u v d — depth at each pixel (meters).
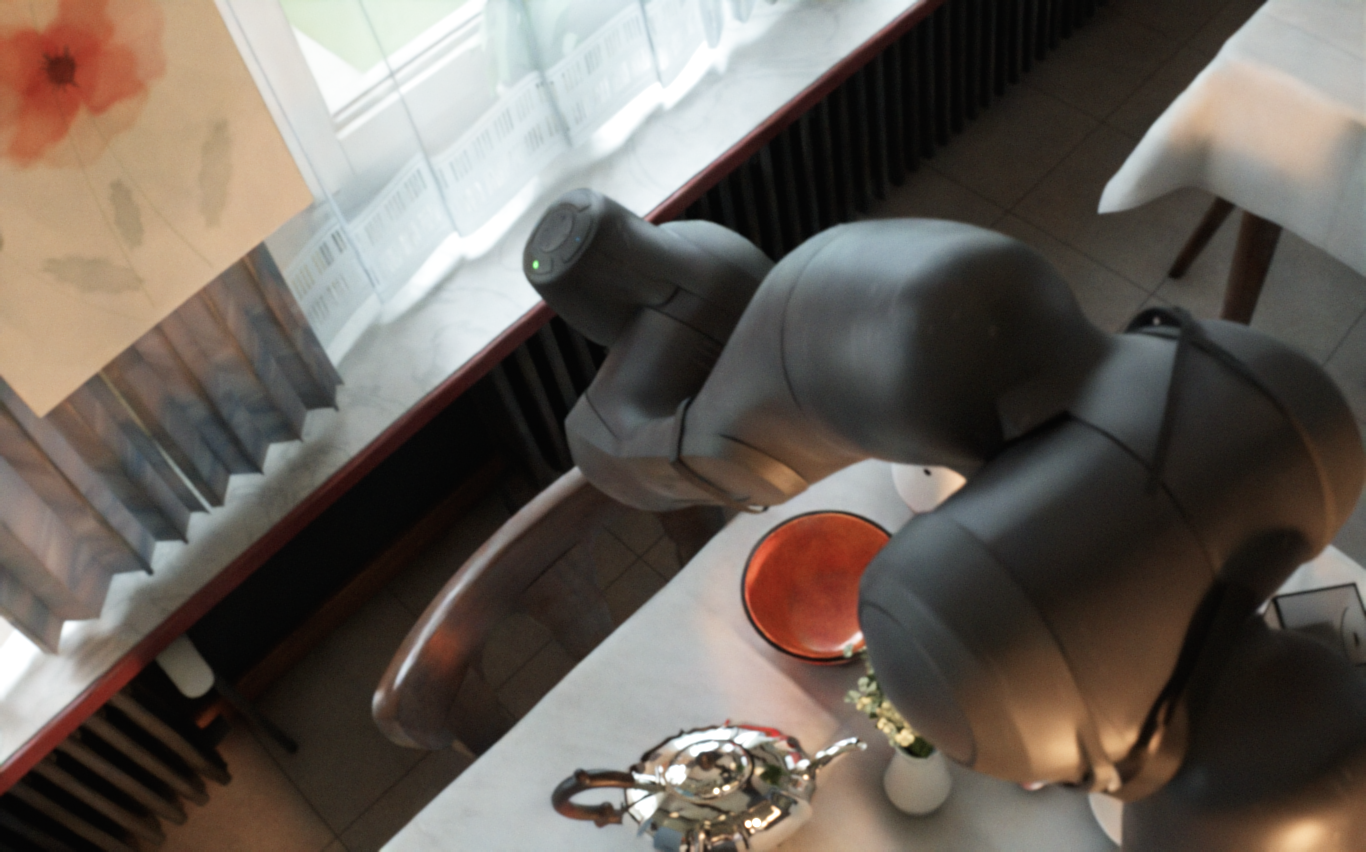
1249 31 1.540
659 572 2.074
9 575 1.326
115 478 1.359
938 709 0.435
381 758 1.949
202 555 1.484
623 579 2.075
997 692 0.418
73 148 1.052
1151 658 0.428
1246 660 0.441
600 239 0.794
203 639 1.884
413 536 2.108
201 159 1.160
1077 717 0.423
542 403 1.862
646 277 0.790
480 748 1.231
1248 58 1.512
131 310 1.192
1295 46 1.514
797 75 1.821
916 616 0.432
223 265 1.248
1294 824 0.415
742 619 1.174
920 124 2.258
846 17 1.884
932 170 2.503
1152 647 0.427
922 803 1.015
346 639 2.080
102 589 1.434
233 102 1.152
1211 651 0.431
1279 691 0.431
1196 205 2.362
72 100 1.026
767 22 1.901
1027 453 0.462
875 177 2.233
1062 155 2.482
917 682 0.437
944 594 0.427
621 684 1.153
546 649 2.021
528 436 1.881
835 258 0.541
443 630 1.152
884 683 0.459
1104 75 2.600
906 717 0.457
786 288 0.570
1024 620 0.418
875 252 0.517
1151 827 0.464
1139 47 2.638
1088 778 0.446
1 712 1.394
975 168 2.491
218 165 1.178
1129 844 0.494
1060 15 2.378
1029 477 0.449
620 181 1.743
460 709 1.190
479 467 2.154
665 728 1.123
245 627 1.942
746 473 0.627
